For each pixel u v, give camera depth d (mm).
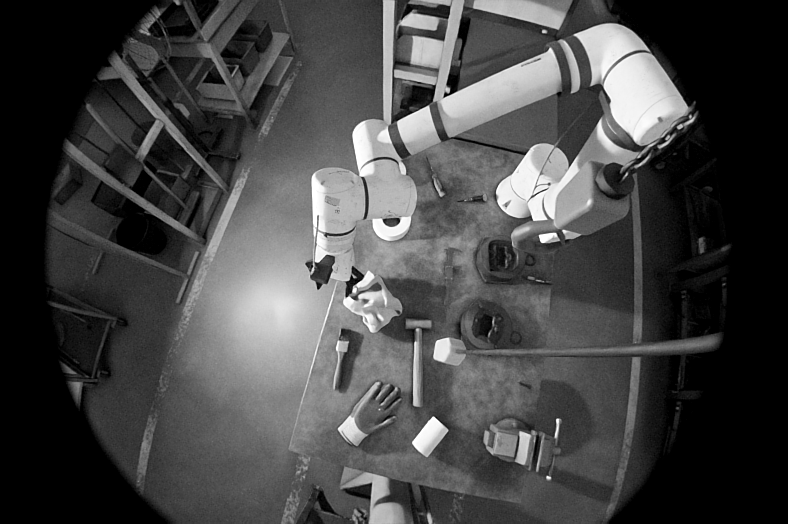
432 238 1251
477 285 1193
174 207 2179
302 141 2434
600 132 594
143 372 1881
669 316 2028
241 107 2210
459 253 1232
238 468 1725
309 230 2201
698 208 2095
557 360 1942
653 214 2281
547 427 1816
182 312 2011
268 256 2139
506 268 1147
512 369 1099
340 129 2472
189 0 1367
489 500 1687
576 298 2069
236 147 2417
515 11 1545
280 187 2305
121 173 1321
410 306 1166
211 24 1602
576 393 1877
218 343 1954
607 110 548
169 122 1550
